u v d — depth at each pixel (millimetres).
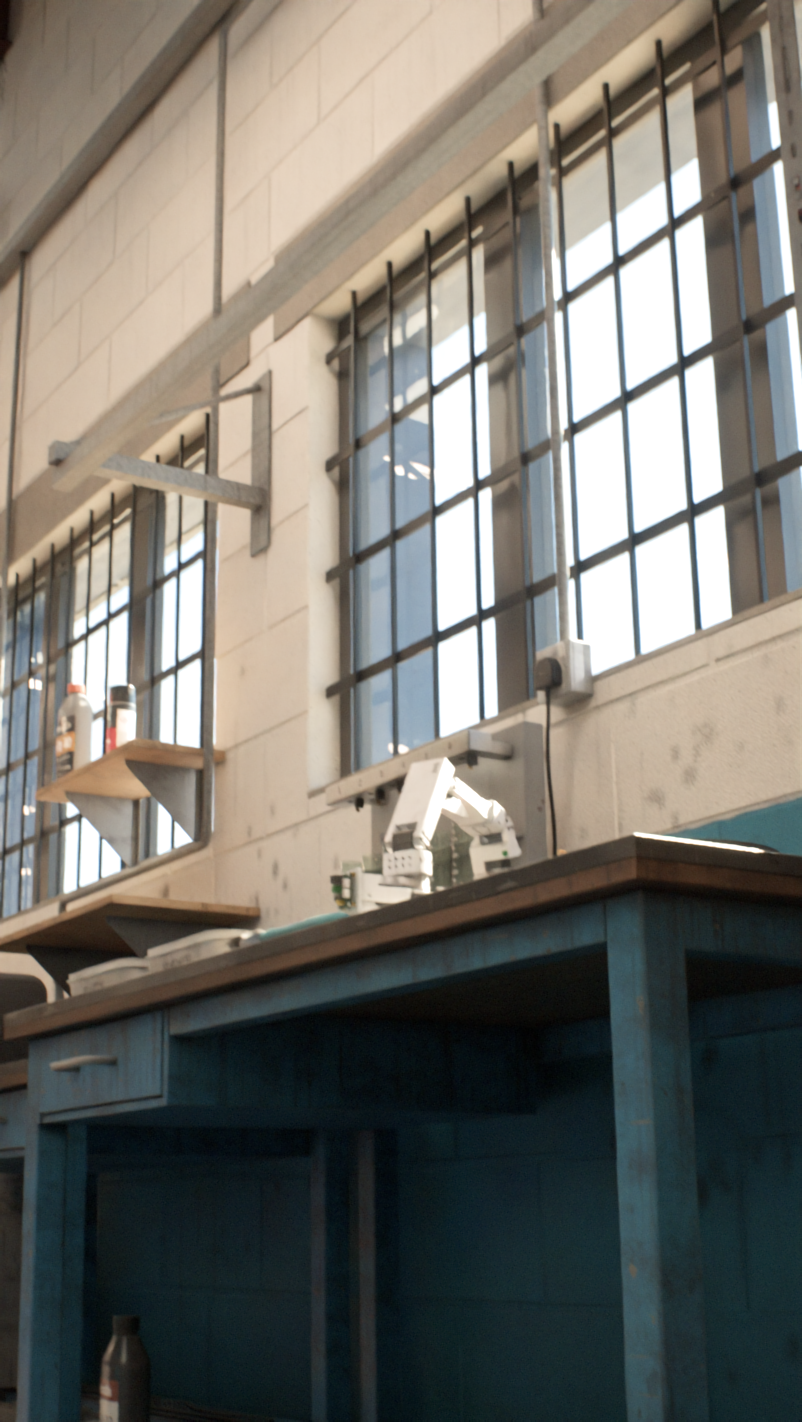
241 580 3875
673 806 2569
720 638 2533
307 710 3543
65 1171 2612
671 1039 1508
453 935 1760
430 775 2238
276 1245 3355
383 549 3457
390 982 1844
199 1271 3604
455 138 2461
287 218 3936
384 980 1854
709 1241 2383
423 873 2162
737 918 1592
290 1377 3248
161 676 4264
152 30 4839
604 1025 2475
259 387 3899
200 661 4068
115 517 4752
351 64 3776
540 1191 2710
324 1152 3043
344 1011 2377
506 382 3230
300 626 3616
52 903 4561
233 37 4347
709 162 2818
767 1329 2270
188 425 4301
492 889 1659
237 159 4218
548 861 1592
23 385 5347
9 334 5529
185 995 2187
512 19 3246
